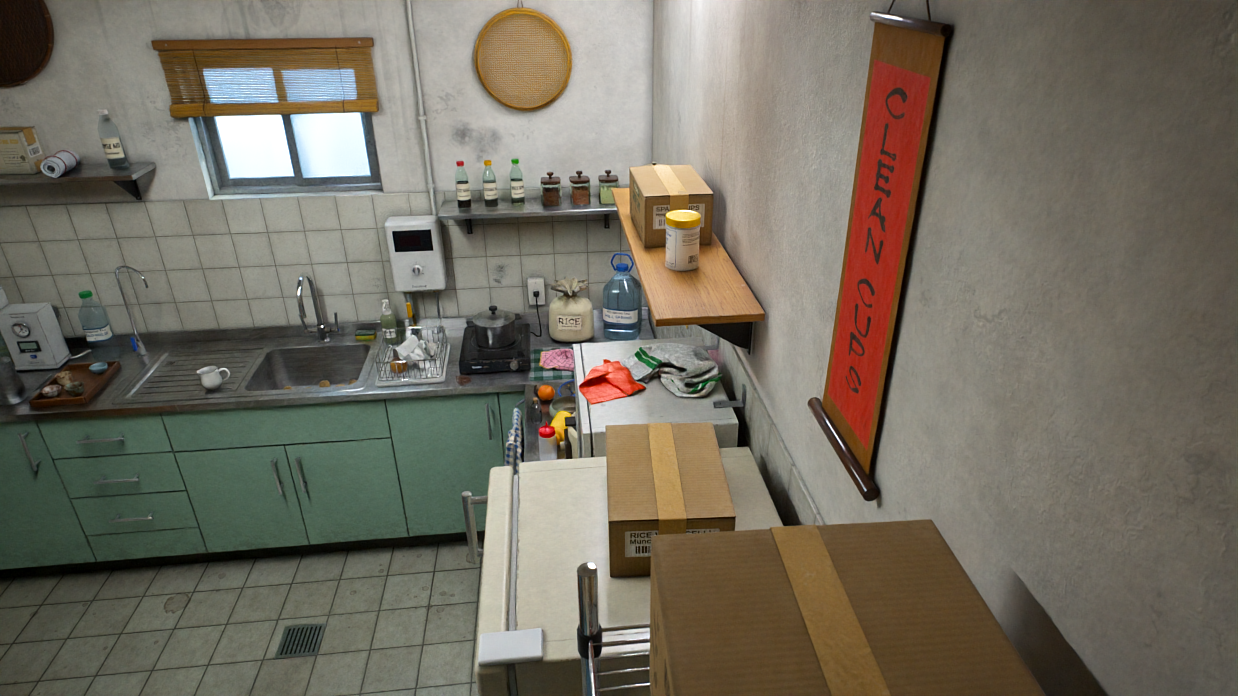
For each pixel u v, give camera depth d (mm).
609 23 3030
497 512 1532
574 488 1594
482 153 3203
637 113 3204
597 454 1809
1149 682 624
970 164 842
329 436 3115
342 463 3182
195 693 2803
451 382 3097
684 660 651
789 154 1457
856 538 785
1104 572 669
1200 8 540
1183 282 568
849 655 655
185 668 2901
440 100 3087
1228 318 532
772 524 1494
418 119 3110
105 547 3233
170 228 3184
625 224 2176
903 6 974
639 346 2161
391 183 3215
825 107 1260
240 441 3077
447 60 3021
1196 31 545
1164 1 571
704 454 1480
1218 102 530
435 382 3087
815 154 1318
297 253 3297
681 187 2005
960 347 884
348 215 3248
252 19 2875
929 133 927
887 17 987
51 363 3177
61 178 2857
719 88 1991
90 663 2921
